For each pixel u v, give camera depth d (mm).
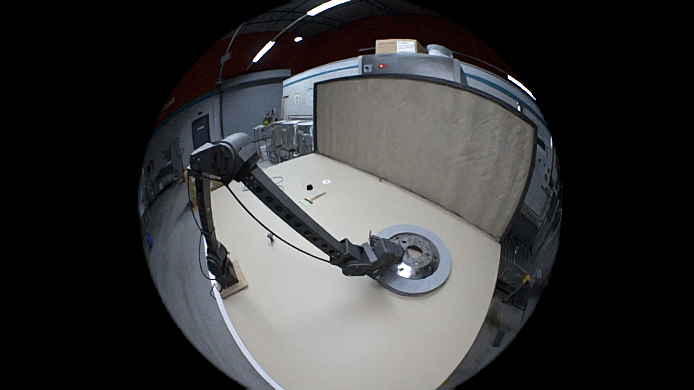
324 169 1356
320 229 363
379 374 242
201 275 1059
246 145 234
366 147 1243
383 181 1210
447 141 774
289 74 5016
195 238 1472
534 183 767
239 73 3516
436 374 182
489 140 563
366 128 1164
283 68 4897
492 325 644
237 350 543
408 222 838
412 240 663
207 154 184
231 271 453
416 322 402
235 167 219
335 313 447
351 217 861
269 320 385
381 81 874
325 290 520
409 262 569
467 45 1305
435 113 746
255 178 254
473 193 766
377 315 441
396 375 228
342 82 1091
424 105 773
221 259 381
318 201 970
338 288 531
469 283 495
